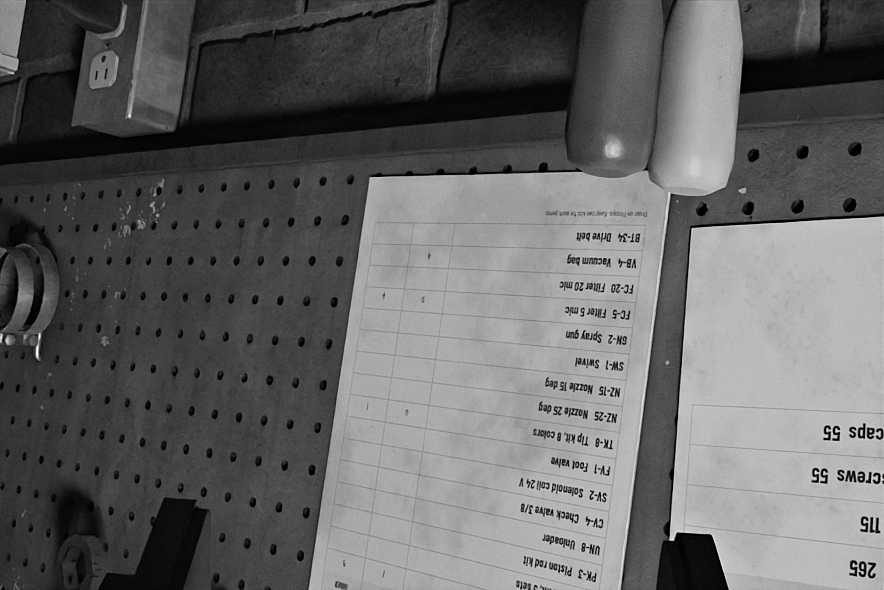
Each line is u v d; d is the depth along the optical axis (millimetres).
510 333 742
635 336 685
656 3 585
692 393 656
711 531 636
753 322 639
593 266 711
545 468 710
